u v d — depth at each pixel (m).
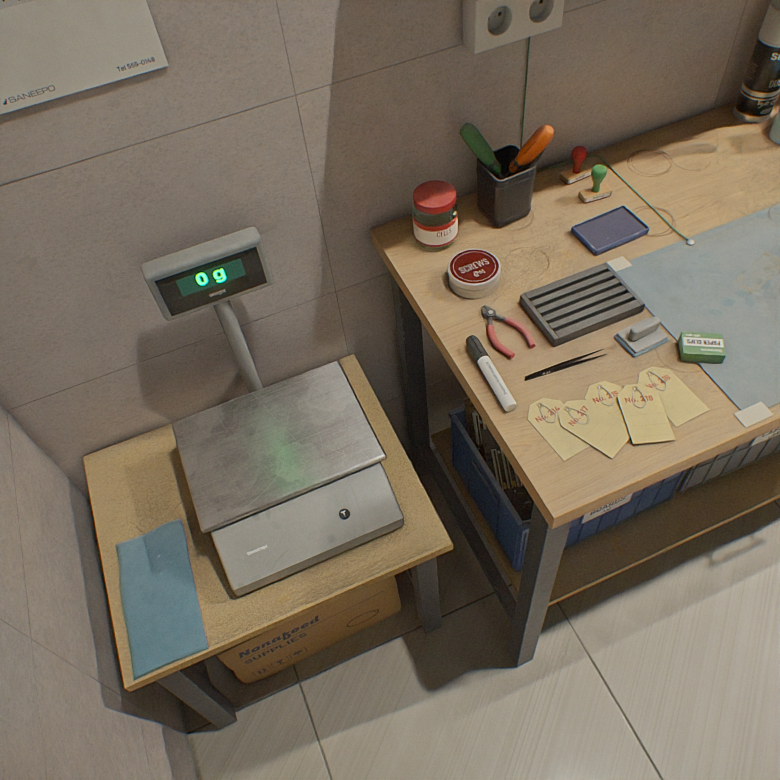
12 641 0.900
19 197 0.938
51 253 1.016
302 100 0.997
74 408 1.254
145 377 1.268
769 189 1.188
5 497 1.052
